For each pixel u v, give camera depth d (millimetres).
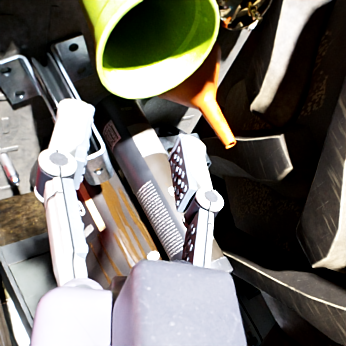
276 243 653
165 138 493
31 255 1811
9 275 1729
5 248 1770
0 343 1649
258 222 692
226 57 447
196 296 72
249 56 643
